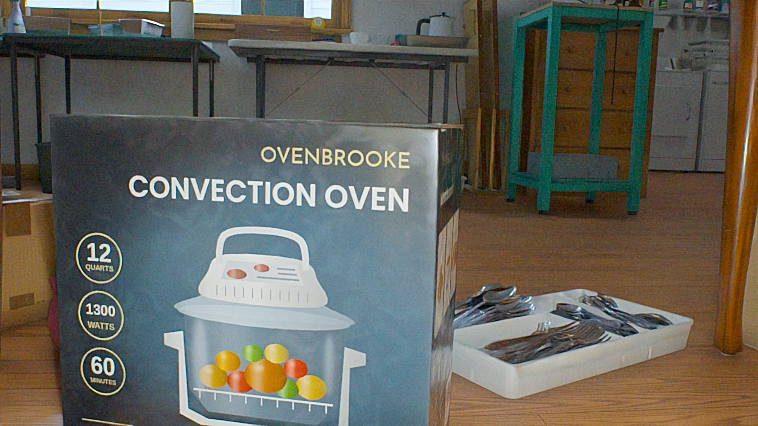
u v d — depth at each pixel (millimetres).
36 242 1203
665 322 1182
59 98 3658
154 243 633
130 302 647
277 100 3803
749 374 1049
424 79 3887
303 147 590
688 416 889
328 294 604
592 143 3318
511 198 3301
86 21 3572
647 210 3148
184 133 612
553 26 2775
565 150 3600
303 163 592
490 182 3629
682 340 1154
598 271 1781
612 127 3613
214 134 606
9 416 829
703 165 6059
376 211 585
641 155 2912
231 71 3750
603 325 1113
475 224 2551
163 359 648
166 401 653
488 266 1805
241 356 630
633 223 2702
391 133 573
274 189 602
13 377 952
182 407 650
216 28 3661
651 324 1173
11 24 3231
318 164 590
